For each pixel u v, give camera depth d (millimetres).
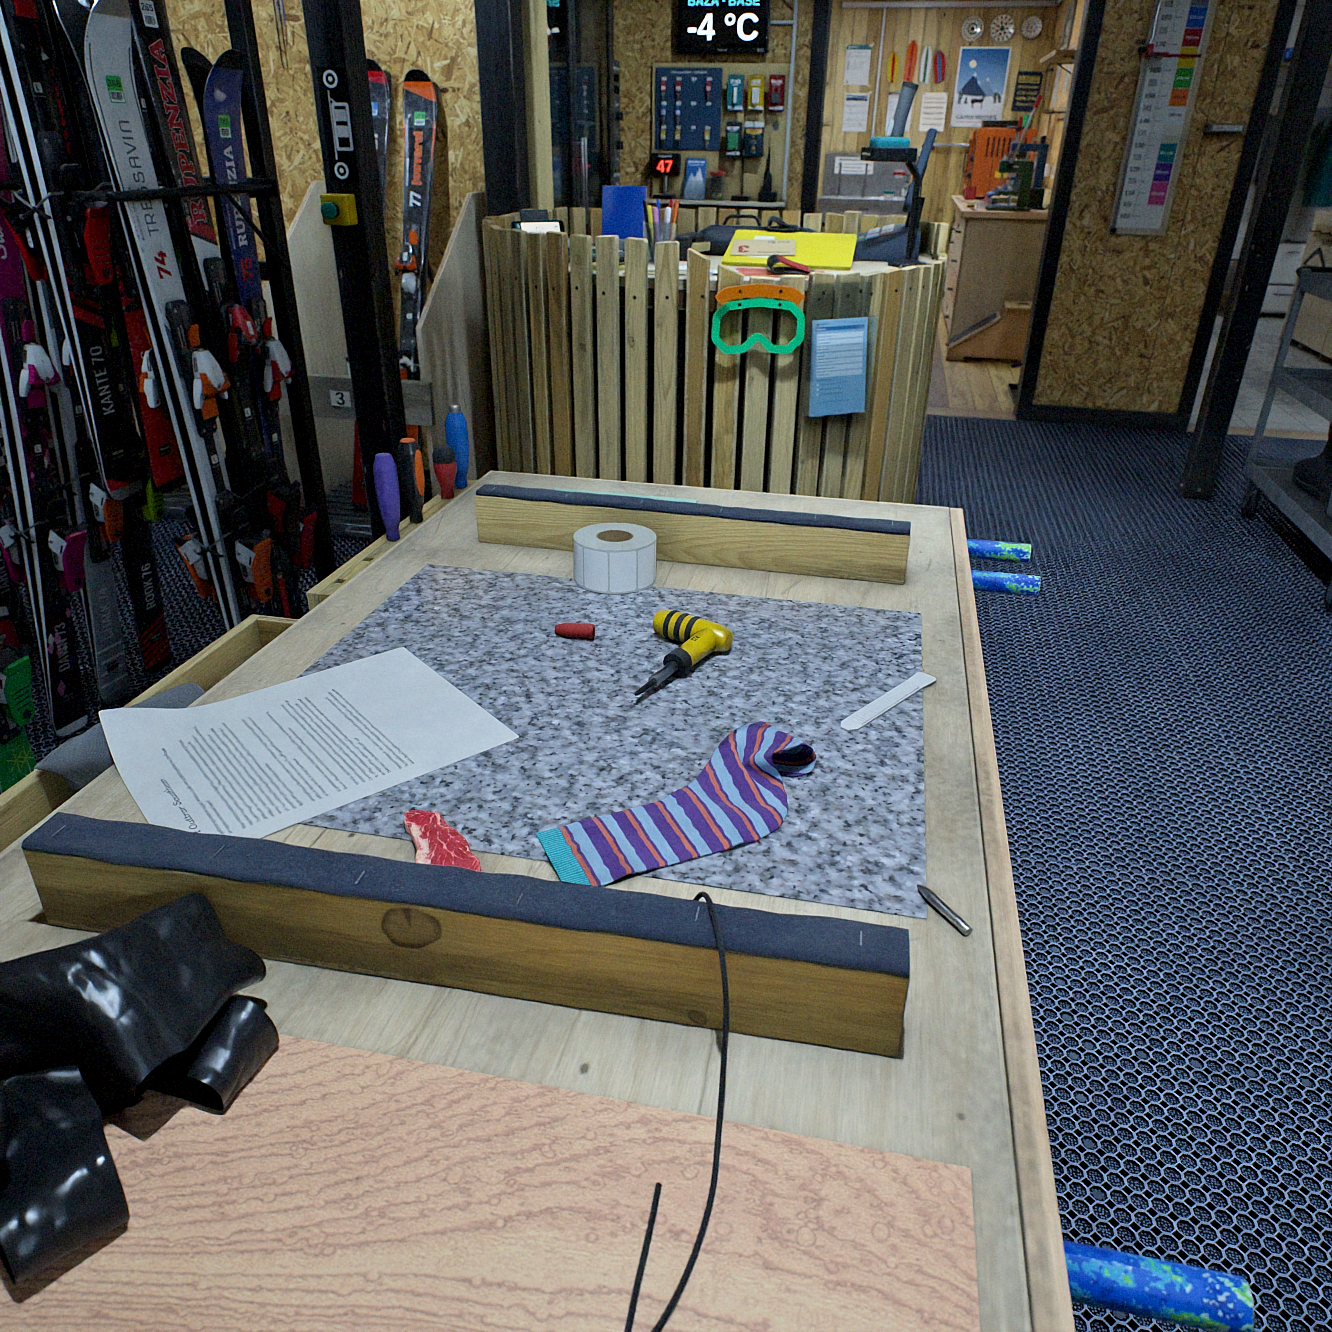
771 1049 568
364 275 2533
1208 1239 1349
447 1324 431
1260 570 3483
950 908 665
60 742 2382
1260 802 2243
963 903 680
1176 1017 1690
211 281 1986
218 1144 506
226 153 2024
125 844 616
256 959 574
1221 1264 1314
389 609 1082
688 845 725
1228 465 4620
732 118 4940
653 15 4825
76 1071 485
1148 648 2925
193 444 1995
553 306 2349
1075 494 4195
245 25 2027
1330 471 3481
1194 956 1815
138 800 768
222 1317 433
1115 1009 1703
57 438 2265
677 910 571
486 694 921
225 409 2112
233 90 2000
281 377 2206
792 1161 503
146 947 525
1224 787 2293
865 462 2524
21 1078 474
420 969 602
